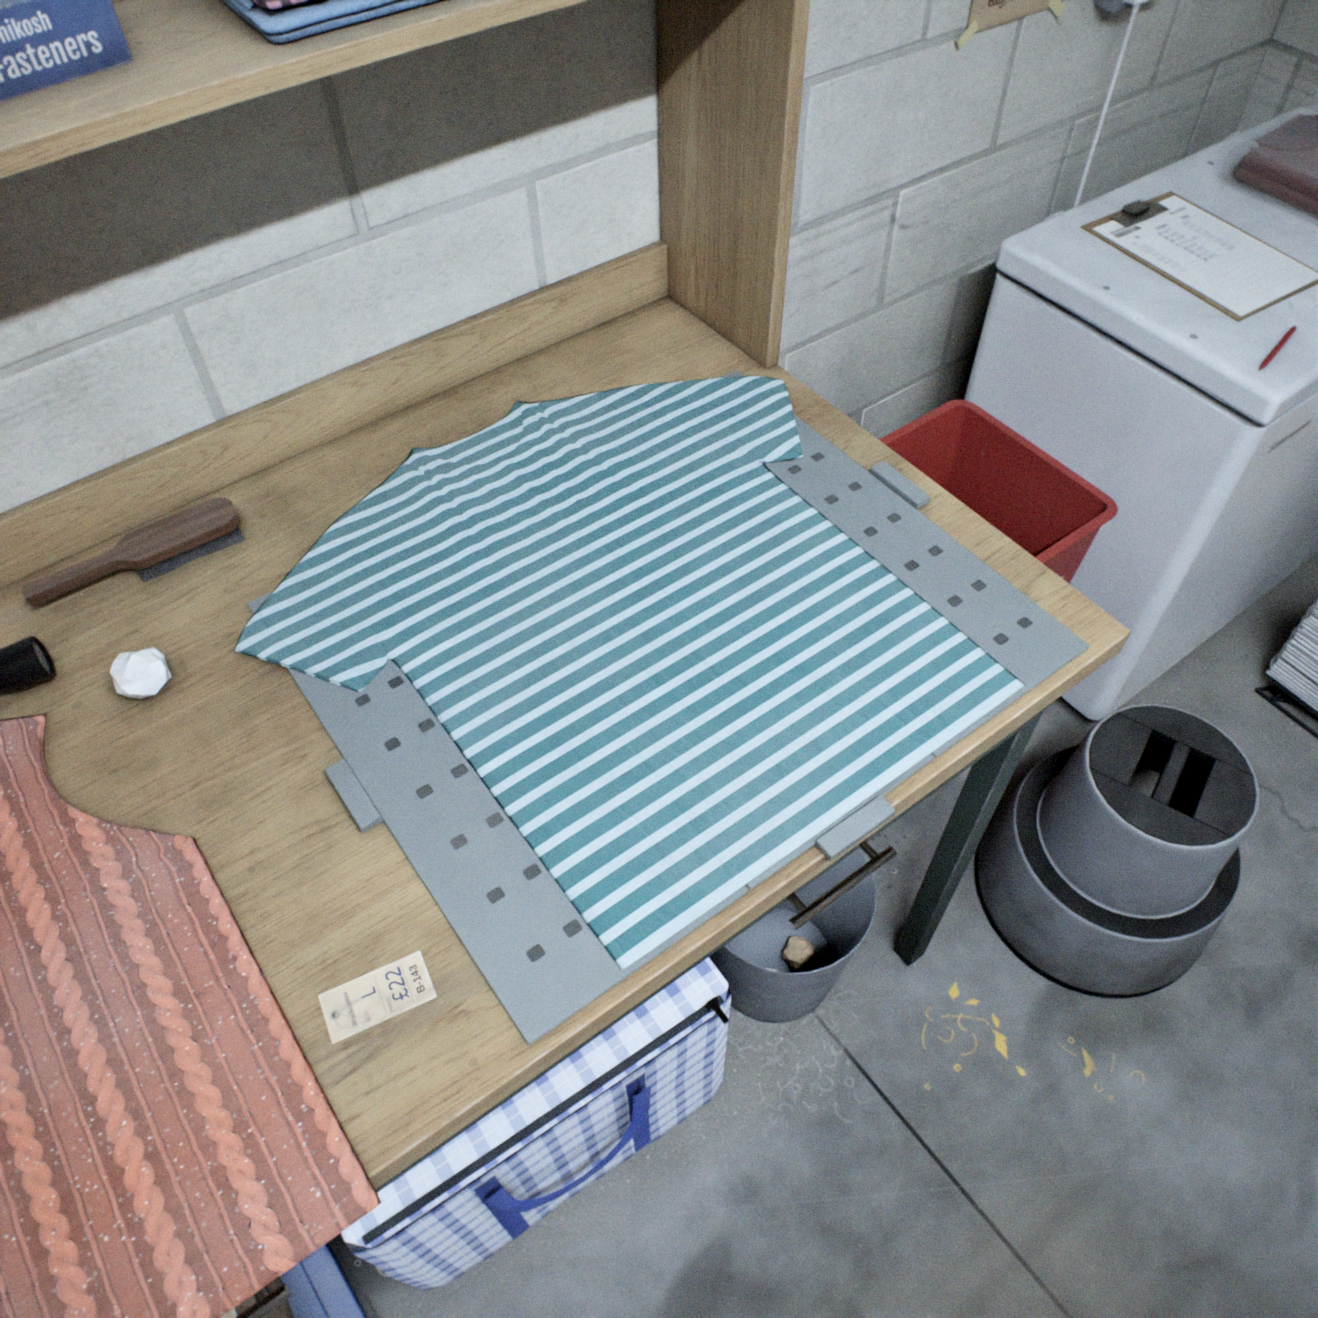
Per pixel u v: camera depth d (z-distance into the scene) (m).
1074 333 1.625
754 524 1.171
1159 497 1.642
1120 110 1.882
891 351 1.944
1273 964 1.767
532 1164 1.305
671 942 0.871
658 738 0.993
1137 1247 1.501
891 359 1.962
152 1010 0.834
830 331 1.794
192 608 1.117
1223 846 1.477
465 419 1.308
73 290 1.006
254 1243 0.726
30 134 0.703
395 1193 1.186
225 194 1.036
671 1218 1.541
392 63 1.052
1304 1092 1.632
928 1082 1.659
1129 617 1.821
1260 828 1.932
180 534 1.138
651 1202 1.556
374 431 1.297
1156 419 1.576
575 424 1.286
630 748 0.987
